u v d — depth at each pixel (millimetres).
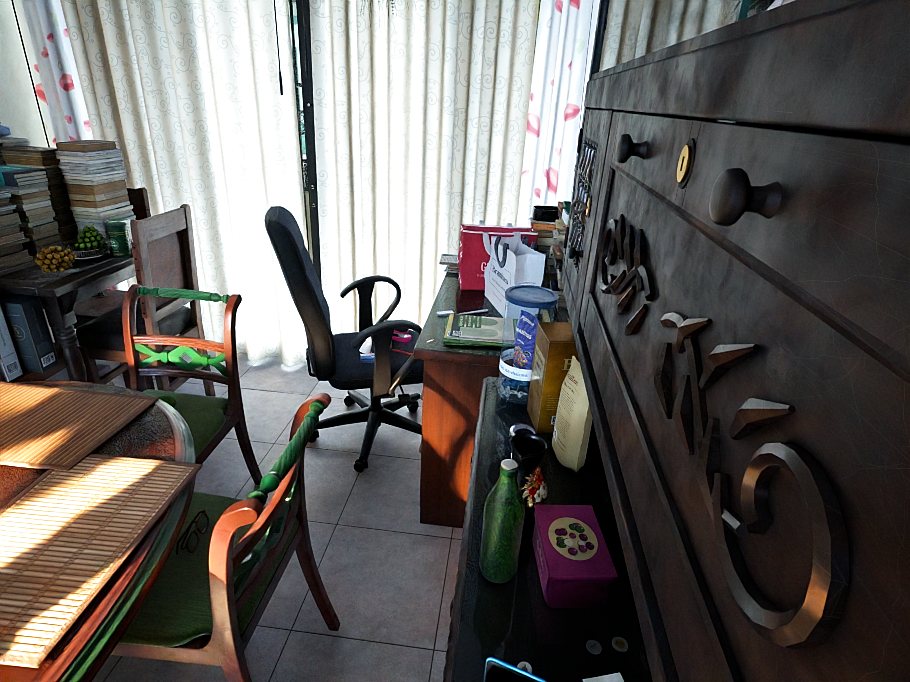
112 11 2432
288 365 3099
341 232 2732
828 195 234
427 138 2506
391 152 2553
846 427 217
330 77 2513
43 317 2032
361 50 2374
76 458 1129
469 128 2556
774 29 294
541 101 2429
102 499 1028
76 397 1349
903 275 186
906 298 183
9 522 964
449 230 2680
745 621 282
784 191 272
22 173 2069
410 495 2183
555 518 914
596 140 926
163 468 1120
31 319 1981
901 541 183
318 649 1562
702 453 337
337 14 2325
